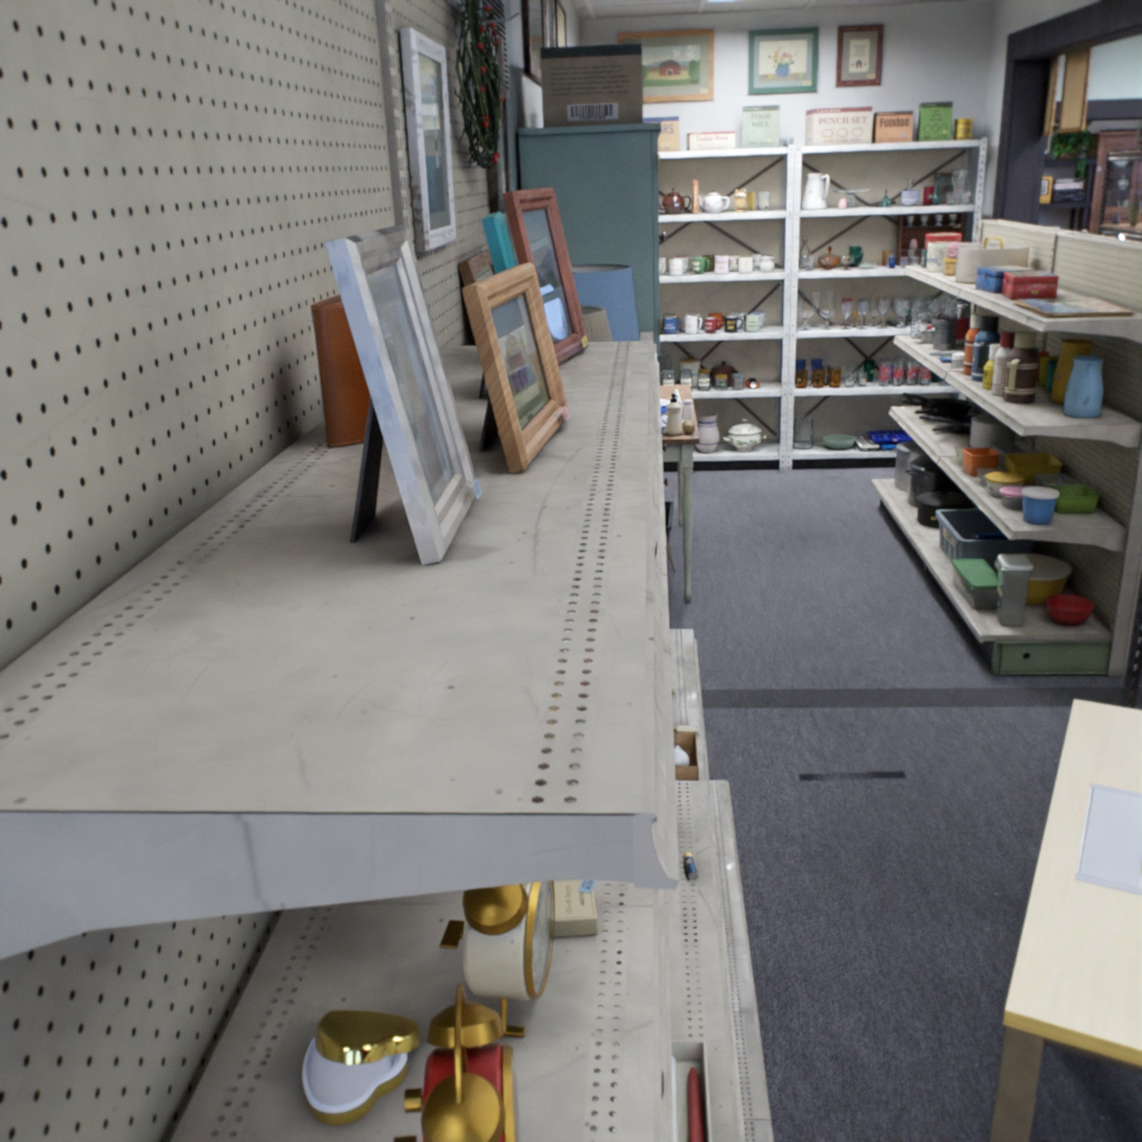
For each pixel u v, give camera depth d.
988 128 6.284
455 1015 0.615
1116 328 3.598
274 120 1.004
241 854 0.429
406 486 0.663
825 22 6.229
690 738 2.338
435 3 1.772
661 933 0.954
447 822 0.418
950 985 2.554
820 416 7.023
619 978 0.869
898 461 5.767
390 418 0.648
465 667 0.537
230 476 0.890
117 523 0.702
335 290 1.192
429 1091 0.625
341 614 0.609
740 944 2.475
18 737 0.486
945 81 6.297
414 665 0.542
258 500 0.833
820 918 2.800
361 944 0.920
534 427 0.937
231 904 0.438
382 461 0.932
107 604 0.637
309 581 0.661
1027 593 4.235
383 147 1.413
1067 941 1.579
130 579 0.676
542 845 0.418
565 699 0.501
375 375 0.639
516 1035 0.813
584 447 0.951
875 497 6.242
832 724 3.759
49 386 0.624
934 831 3.140
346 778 0.442
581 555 0.686
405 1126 0.741
